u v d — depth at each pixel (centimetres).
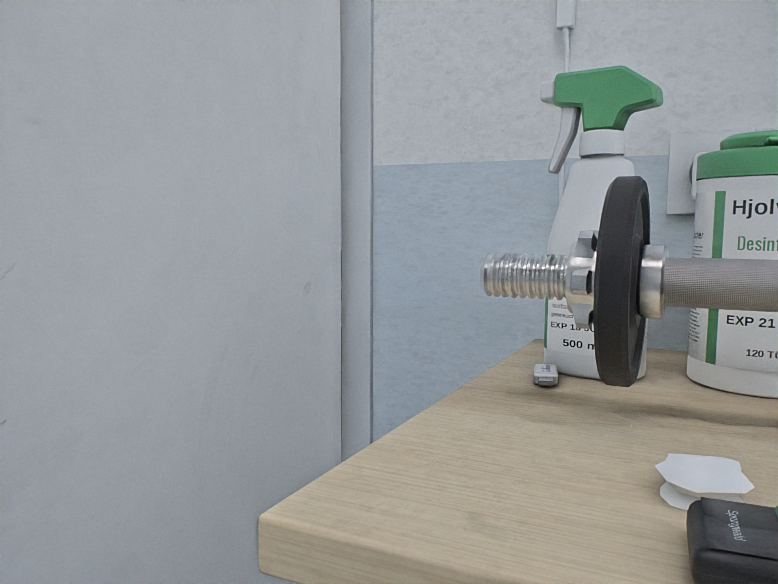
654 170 67.6
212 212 59.9
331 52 76.4
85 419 48.8
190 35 56.3
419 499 30.8
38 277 44.8
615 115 53.3
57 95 45.4
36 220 44.5
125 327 51.7
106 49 48.8
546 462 35.7
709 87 64.7
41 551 46.1
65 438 47.4
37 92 44.1
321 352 77.9
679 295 38.3
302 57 71.3
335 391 81.4
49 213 45.3
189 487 59.1
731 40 63.5
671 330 68.3
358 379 84.3
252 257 65.4
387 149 80.5
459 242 77.6
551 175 72.2
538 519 28.8
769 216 47.9
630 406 46.8
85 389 48.7
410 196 79.8
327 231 77.7
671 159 65.9
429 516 29.1
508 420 43.3
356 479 33.2
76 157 47.0
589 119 54.6
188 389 58.3
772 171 47.4
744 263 37.2
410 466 35.0
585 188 54.4
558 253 55.6
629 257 34.9
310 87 72.9
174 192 55.6
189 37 56.2
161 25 53.4
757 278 36.5
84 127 47.4
